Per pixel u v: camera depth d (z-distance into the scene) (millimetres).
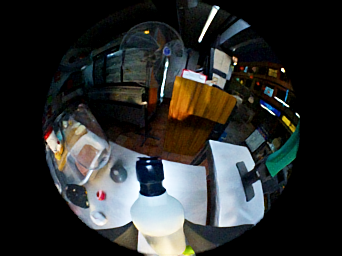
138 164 54
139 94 1115
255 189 108
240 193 123
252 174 131
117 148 251
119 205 100
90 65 1120
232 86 2827
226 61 769
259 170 101
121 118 1434
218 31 397
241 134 2270
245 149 319
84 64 755
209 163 276
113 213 70
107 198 100
